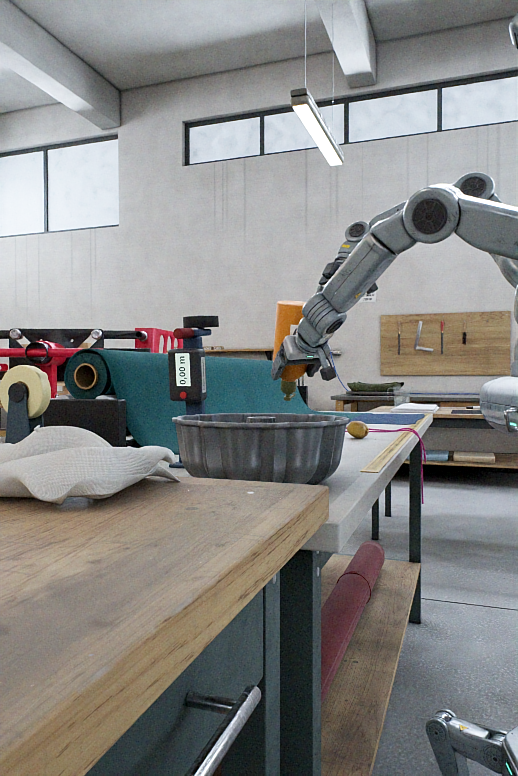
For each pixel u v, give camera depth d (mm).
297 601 709
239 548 384
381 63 6385
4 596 301
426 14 5897
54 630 261
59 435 538
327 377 1213
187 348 1009
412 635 2287
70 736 208
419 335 6265
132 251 7464
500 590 2760
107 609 285
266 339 6888
